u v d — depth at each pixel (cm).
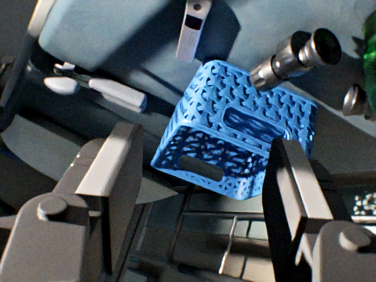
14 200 330.7
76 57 63.4
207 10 40.8
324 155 69.0
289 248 7.3
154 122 80.3
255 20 41.6
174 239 129.0
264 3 38.7
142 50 54.9
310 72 47.2
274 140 10.0
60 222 6.0
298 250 7.2
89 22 52.2
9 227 6.5
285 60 40.1
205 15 41.3
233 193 73.7
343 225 6.5
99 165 7.9
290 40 39.1
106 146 8.6
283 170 8.6
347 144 62.1
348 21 37.2
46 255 5.3
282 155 9.0
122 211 8.5
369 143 59.3
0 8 195.8
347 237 6.0
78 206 6.4
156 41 51.6
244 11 40.8
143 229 174.3
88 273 6.7
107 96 67.6
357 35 38.6
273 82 45.2
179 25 46.7
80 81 67.5
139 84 65.7
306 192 7.6
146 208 182.6
